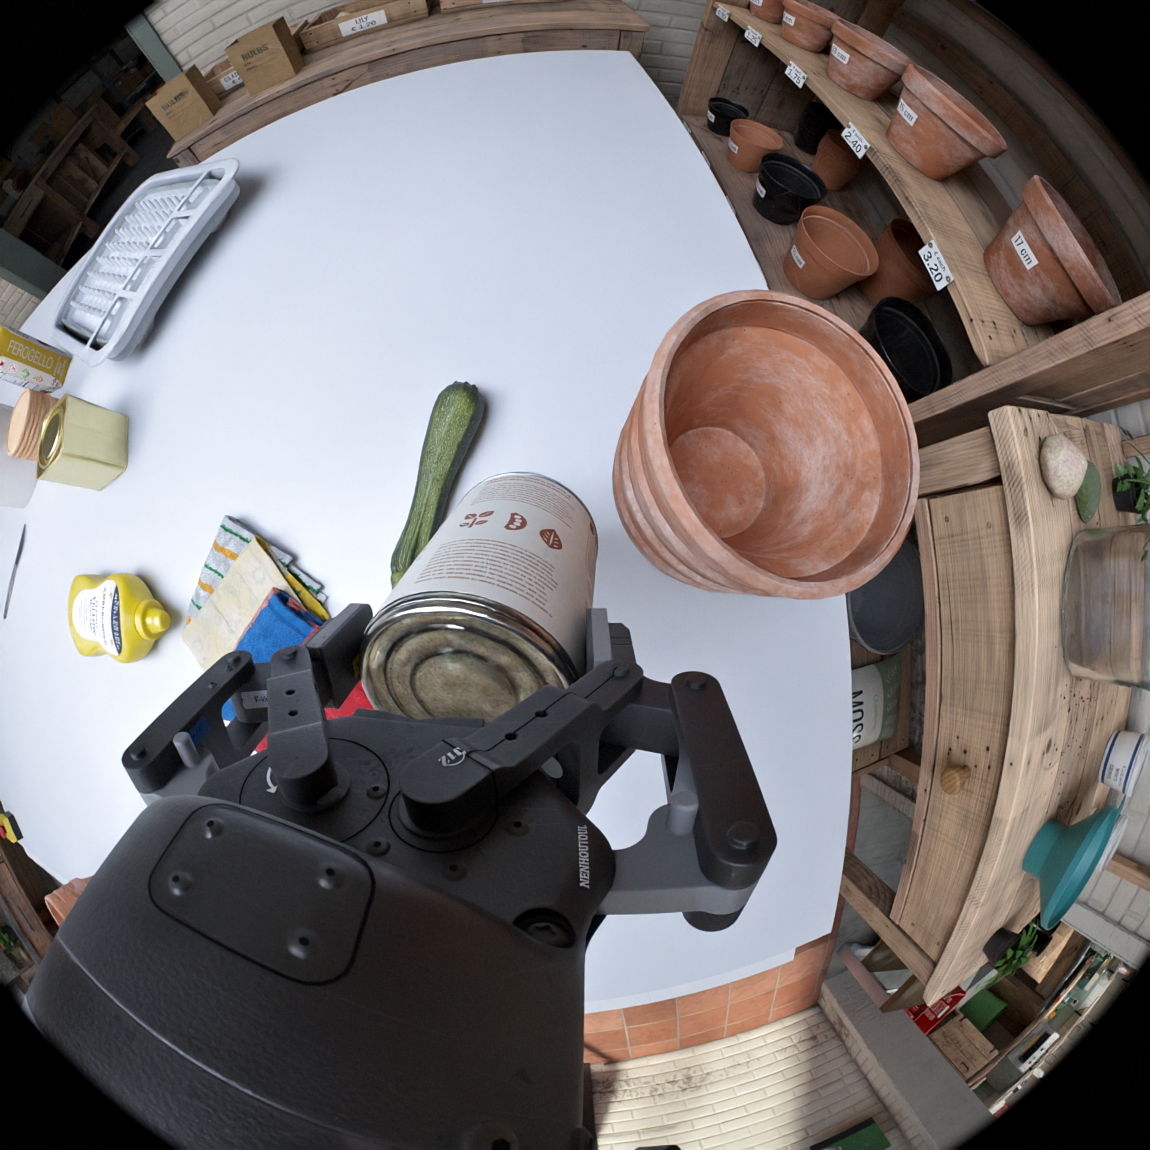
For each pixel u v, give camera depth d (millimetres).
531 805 73
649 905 63
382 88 363
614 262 367
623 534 365
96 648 302
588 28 414
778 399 221
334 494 359
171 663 353
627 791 363
